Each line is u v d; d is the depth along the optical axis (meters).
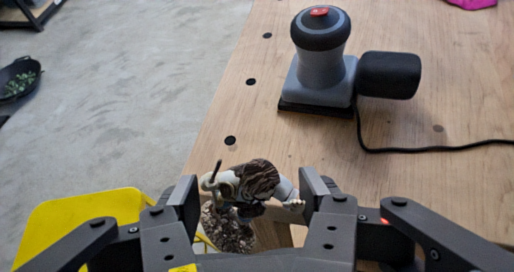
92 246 0.100
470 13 0.564
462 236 0.091
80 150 1.766
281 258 0.088
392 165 0.422
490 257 0.081
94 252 0.101
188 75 1.979
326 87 0.463
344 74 0.470
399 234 0.109
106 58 2.221
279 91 0.532
